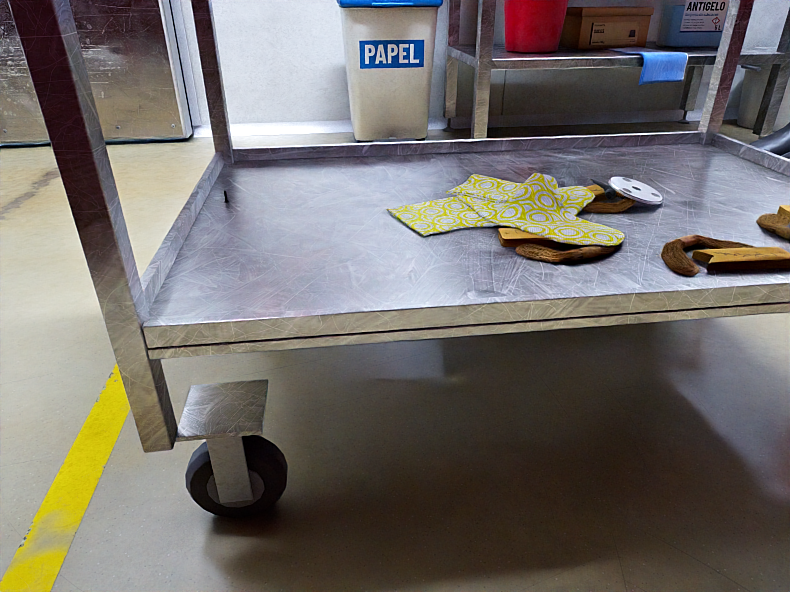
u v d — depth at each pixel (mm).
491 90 2156
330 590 514
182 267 559
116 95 1895
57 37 325
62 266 1114
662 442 678
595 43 1824
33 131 1915
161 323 428
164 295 509
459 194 731
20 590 515
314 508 594
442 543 556
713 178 808
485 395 757
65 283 1050
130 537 564
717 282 483
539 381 783
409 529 571
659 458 655
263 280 534
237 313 480
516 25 1726
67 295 1009
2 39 1776
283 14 1943
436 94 2137
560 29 1742
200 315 477
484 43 1587
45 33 324
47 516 587
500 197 712
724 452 663
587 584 518
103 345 867
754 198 732
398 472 638
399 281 531
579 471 638
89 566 536
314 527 573
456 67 2018
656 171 839
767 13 2148
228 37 1955
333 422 712
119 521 581
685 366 812
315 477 632
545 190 665
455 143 931
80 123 349
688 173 830
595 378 789
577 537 562
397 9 1662
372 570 531
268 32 1964
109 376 797
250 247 602
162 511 592
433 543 556
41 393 765
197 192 701
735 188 768
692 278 533
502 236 600
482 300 457
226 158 883
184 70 1979
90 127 356
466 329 463
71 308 968
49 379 792
